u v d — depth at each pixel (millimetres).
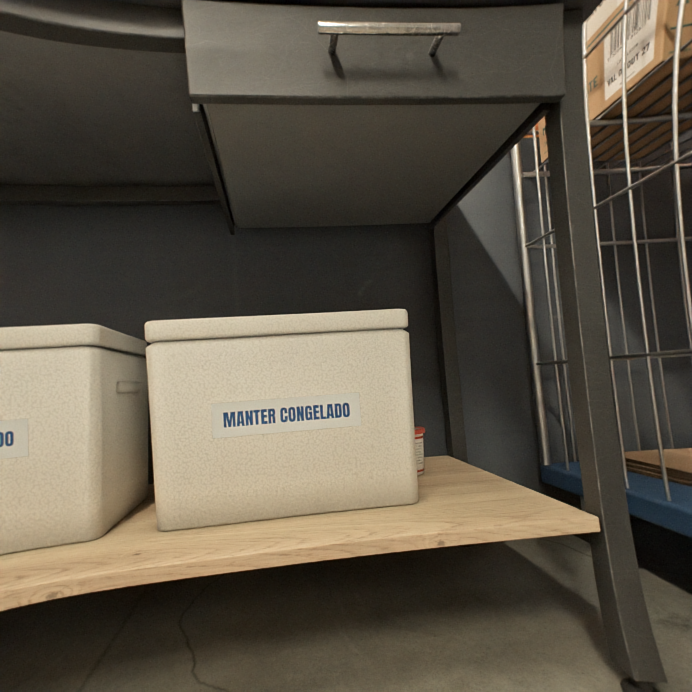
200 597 936
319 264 1185
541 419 1158
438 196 968
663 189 1316
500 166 1265
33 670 772
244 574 1031
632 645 607
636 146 1131
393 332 738
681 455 1066
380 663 682
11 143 894
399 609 830
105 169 999
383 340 734
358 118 663
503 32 633
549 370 1237
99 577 544
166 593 969
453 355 1136
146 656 753
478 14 631
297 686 646
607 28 958
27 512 659
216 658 726
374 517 673
